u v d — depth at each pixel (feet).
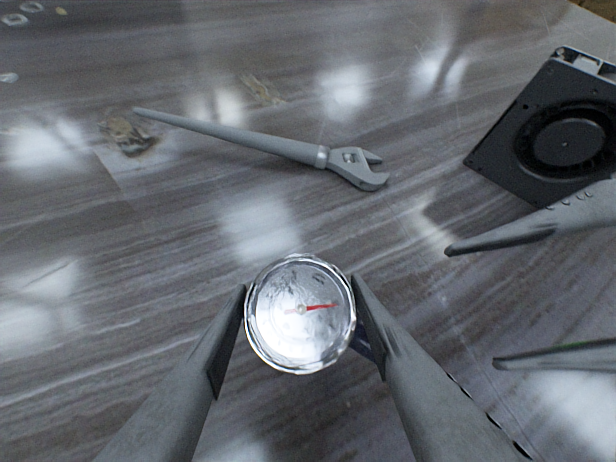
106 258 0.692
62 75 1.065
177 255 0.713
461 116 1.160
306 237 0.777
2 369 0.551
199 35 1.322
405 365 0.245
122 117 0.970
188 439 0.213
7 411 0.517
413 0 1.814
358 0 1.730
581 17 1.930
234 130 0.842
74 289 0.645
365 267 0.744
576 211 0.437
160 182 0.834
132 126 0.951
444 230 0.834
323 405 0.567
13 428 0.505
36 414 0.518
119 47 1.204
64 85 1.034
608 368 0.334
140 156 0.882
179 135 0.948
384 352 0.266
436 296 0.718
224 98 1.080
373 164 0.958
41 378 0.549
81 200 0.775
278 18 1.495
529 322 0.703
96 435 0.510
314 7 1.614
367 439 0.544
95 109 0.980
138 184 0.822
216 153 0.919
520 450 0.172
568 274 0.790
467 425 0.188
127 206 0.778
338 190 0.881
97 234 0.725
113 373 0.564
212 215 0.788
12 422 0.509
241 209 0.808
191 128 0.839
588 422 0.594
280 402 0.563
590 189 0.456
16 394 0.532
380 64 1.330
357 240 0.787
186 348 0.600
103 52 1.173
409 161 0.983
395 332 0.289
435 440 0.183
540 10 1.931
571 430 0.584
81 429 0.513
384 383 0.599
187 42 1.278
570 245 0.847
